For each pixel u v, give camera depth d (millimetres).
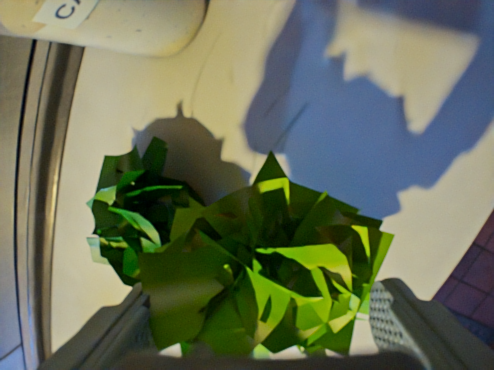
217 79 173
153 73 185
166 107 188
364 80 149
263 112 170
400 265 166
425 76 138
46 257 278
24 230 234
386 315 96
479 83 129
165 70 182
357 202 166
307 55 155
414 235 159
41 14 79
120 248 174
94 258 175
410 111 145
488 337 1000
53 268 269
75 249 249
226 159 184
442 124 141
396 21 136
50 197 253
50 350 347
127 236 156
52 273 298
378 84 147
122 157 185
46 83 196
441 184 148
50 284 301
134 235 161
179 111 186
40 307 296
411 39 136
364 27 142
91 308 264
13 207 219
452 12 125
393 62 142
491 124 132
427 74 138
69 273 261
